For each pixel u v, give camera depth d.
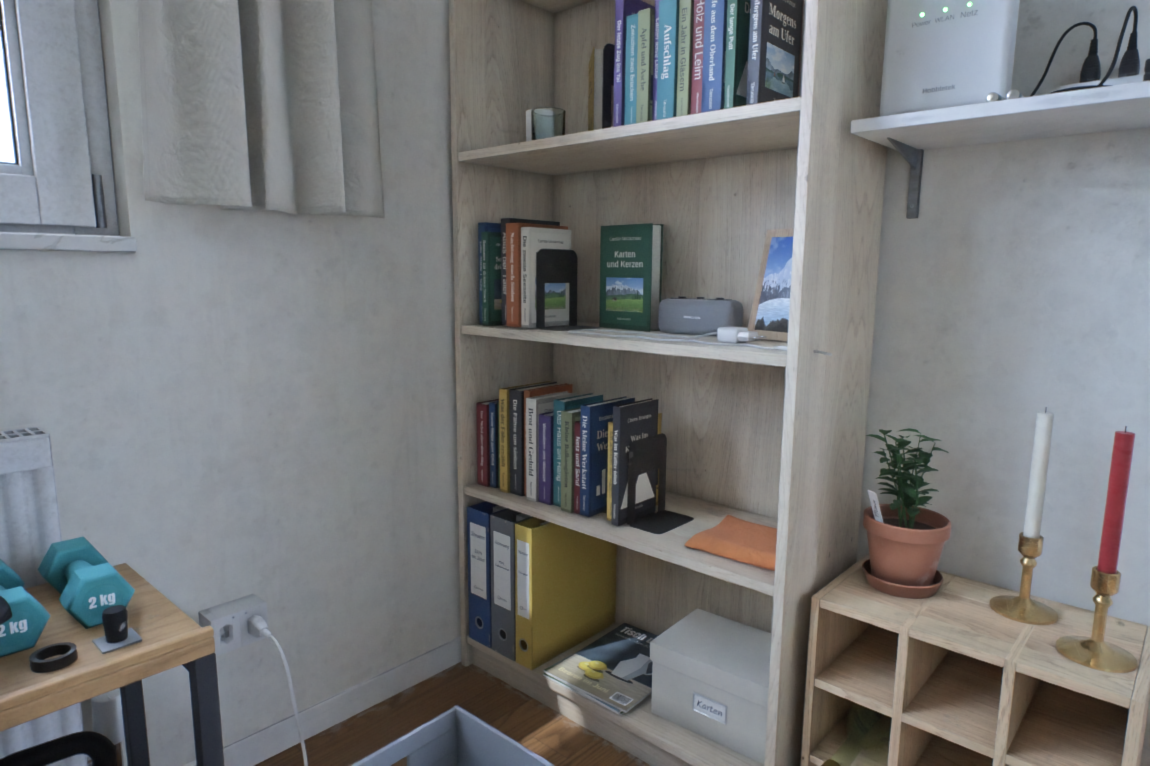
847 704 1.281
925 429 1.243
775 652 1.126
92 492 1.109
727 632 1.405
